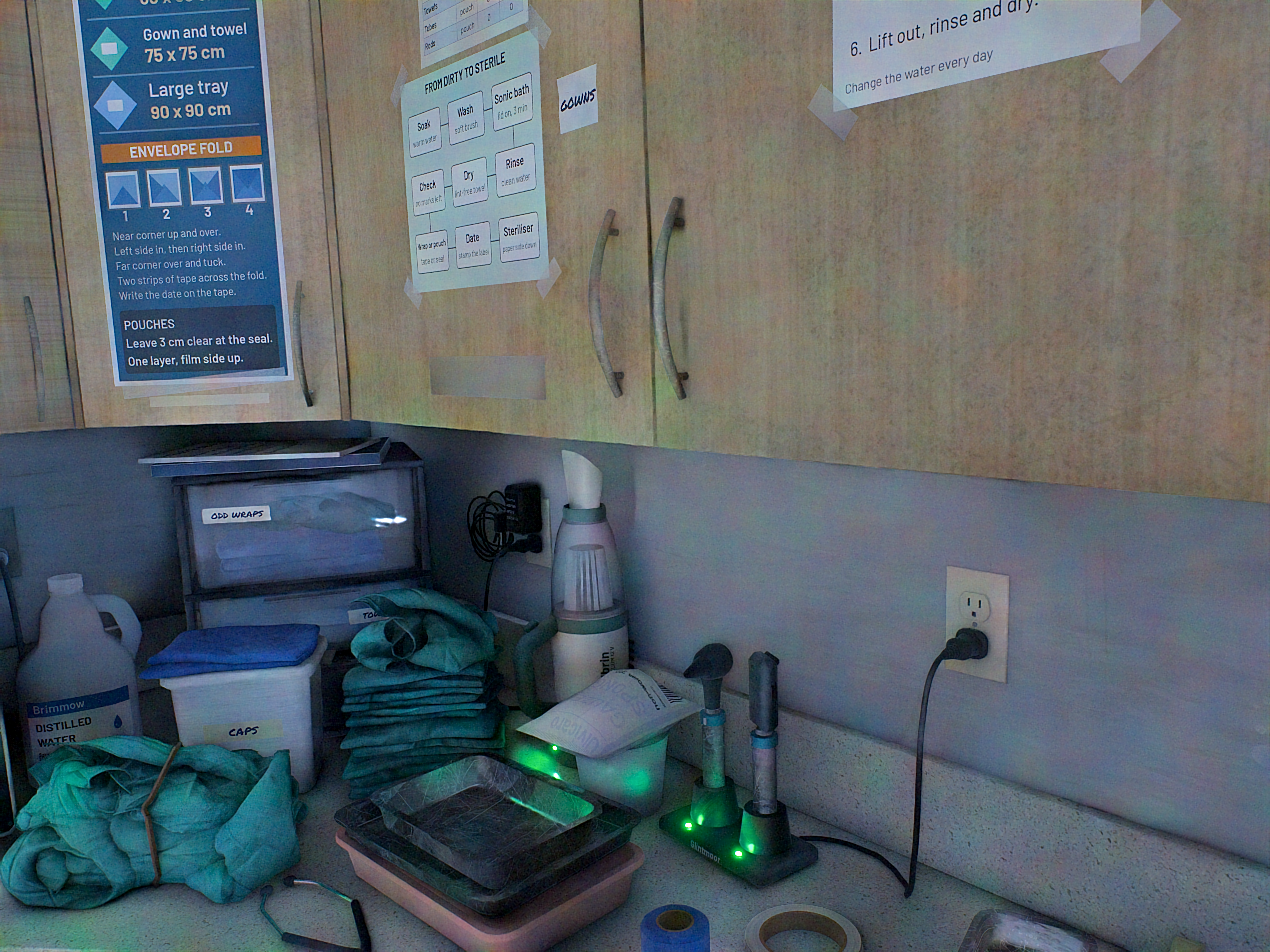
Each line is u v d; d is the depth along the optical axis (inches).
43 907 42.68
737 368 31.72
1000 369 25.01
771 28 29.01
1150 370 22.31
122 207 52.16
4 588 63.94
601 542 53.51
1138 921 36.59
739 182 30.68
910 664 43.71
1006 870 40.50
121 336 53.24
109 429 67.20
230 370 53.11
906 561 43.19
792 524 47.81
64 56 51.20
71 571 66.44
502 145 39.65
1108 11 21.97
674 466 53.54
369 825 44.23
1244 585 33.21
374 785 51.45
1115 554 36.33
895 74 26.14
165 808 43.09
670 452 53.64
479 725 52.04
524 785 45.36
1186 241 21.41
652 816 48.94
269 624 58.39
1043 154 23.50
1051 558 38.21
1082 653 37.75
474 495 69.26
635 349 35.27
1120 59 21.87
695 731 53.79
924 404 26.78
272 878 44.44
